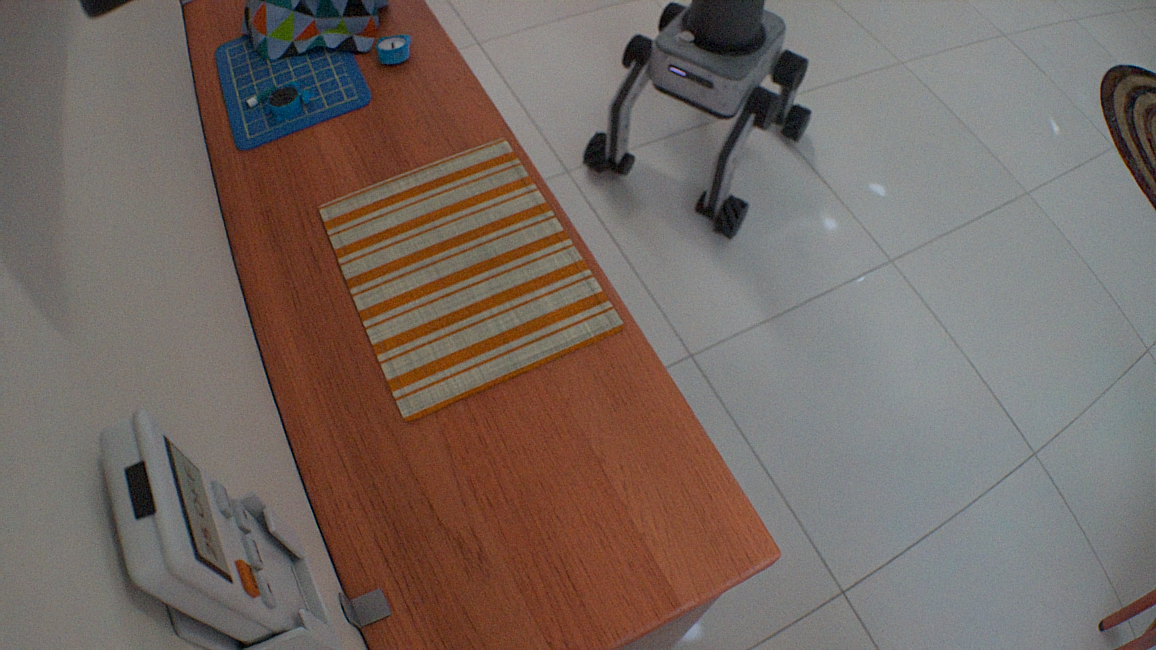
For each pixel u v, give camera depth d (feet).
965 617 4.532
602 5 7.776
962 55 7.668
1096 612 4.453
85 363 0.787
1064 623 4.440
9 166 0.673
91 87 1.171
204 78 3.044
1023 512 4.920
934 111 7.103
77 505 0.612
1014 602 4.563
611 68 7.216
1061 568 4.670
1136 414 5.328
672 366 5.525
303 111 2.895
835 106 7.047
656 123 6.822
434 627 1.914
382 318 2.399
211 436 1.301
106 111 1.261
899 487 5.045
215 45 3.171
